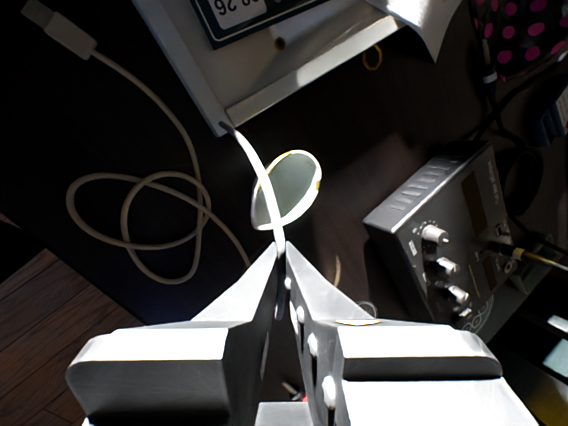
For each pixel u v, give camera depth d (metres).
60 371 0.915
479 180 0.285
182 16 0.179
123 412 0.051
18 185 0.173
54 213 0.184
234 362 0.055
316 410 0.074
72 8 0.165
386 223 0.264
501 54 0.315
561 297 0.934
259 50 0.203
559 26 0.290
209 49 0.190
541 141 0.396
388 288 0.344
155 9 0.168
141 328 0.052
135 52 0.183
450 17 0.282
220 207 0.231
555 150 0.433
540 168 0.398
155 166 0.203
